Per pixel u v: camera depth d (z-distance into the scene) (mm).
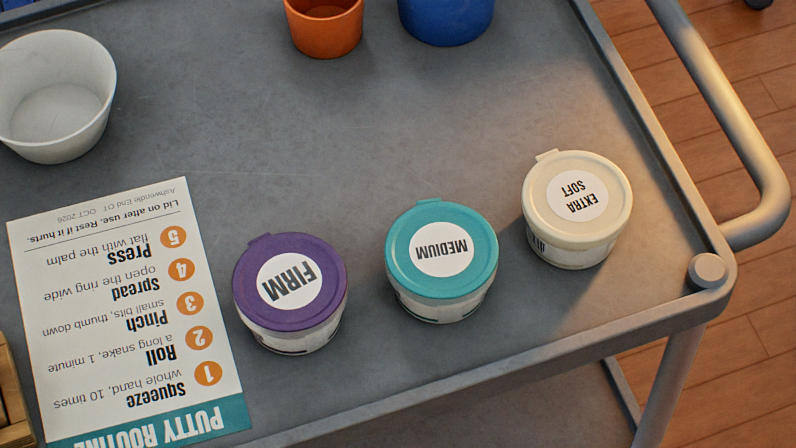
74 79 1089
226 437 932
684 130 2118
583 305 981
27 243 1017
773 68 2182
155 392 950
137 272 1002
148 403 945
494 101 1080
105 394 949
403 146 1058
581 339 953
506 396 1338
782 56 2195
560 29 1118
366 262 1004
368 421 927
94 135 1041
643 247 1006
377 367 958
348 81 1093
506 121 1069
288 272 944
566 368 971
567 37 1114
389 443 1313
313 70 1100
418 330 973
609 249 989
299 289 937
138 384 953
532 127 1066
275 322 923
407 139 1062
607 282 991
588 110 1074
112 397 948
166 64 1106
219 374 956
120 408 943
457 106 1078
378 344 968
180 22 1130
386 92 1086
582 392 1338
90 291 994
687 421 1856
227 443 929
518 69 1097
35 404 946
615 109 1074
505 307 982
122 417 940
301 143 1062
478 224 962
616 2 2260
